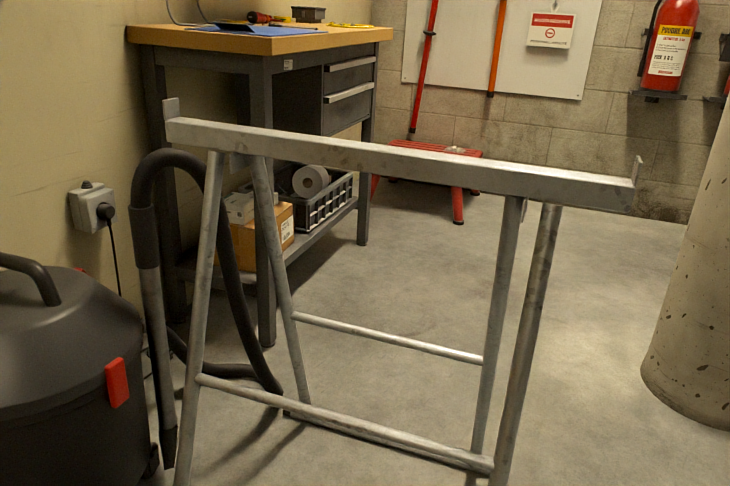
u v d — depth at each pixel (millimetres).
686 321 1377
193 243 1746
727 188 1244
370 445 1264
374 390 1444
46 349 813
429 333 1708
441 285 2005
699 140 2583
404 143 2938
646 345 1714
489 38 2711
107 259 1406
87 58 1234
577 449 1289
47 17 1123
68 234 1274
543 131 2800
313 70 1592
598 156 2757
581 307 1913
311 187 2065
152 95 1397
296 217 1862
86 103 1254
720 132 1280
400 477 1184
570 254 2327
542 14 2567
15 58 1075
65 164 1231
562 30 2564
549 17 2562
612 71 2597
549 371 1562
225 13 1683
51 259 1242
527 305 715
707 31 2416
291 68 1405
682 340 1393
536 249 706
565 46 2584
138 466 1009
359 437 1286
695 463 1269
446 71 2838
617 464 1253
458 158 734
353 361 1554
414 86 2933
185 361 1337
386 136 3090
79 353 840
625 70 2577
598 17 2524
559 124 2762
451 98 2892
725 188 1249
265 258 1471
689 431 1366
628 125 2660
